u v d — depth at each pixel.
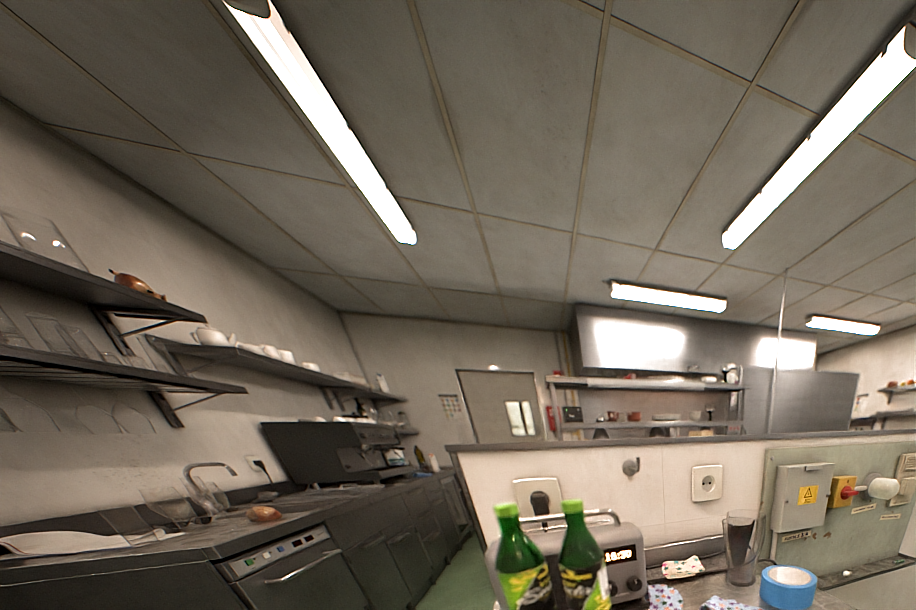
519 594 0.379
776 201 1.682
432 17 0.979
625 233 2.043
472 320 3.417
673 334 3.507
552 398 2.107
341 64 1.091
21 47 1.019
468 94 1.198
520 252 2.213
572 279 2.609
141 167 1.461
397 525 2.198
